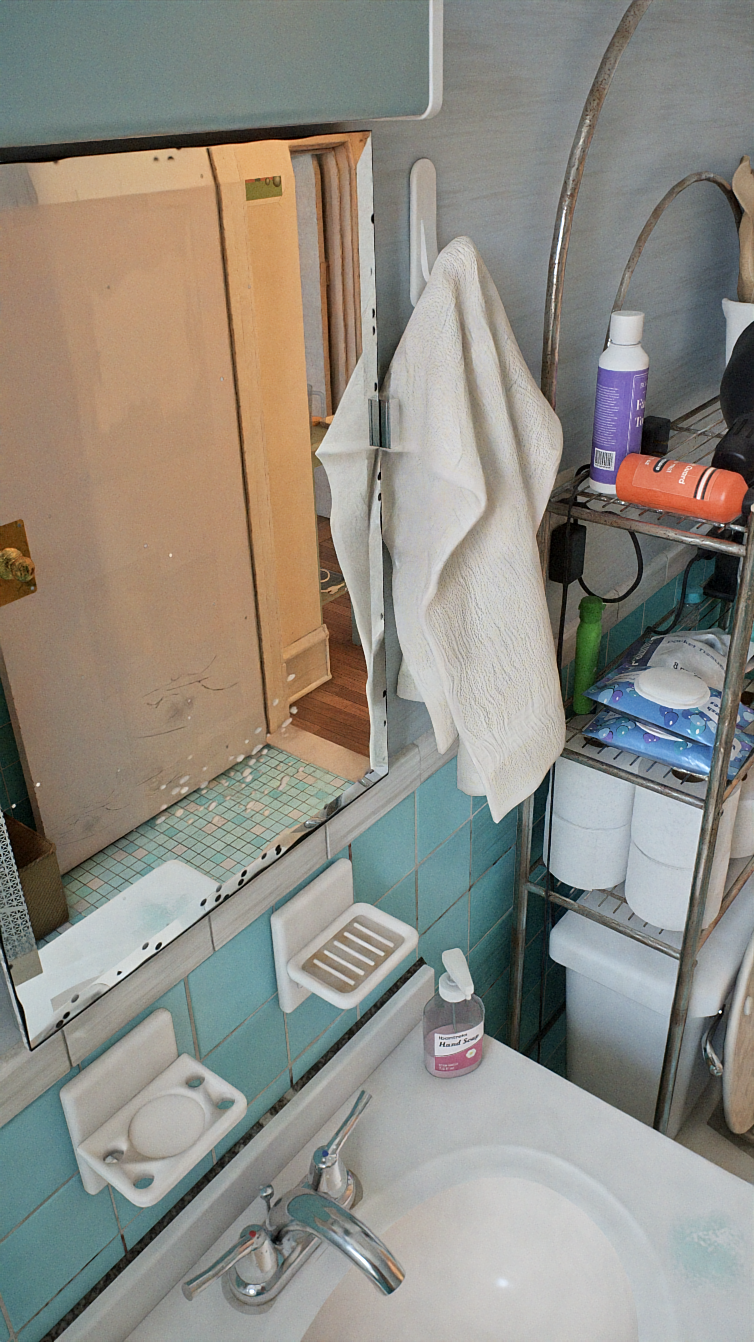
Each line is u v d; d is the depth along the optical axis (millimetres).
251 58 572
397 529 937
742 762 1169
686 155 1205
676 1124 1476
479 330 853
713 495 1006
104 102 510
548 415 934
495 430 882
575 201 973
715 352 1448
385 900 1130
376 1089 1159
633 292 1198
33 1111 786
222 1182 998
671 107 1143
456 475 834
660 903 1259
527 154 952
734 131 1290
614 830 1295
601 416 1072
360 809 1028
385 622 988
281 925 953
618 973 1351
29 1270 836
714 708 1165
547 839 1359
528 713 1016
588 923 1414
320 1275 983
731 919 1414
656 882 1249
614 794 1267
